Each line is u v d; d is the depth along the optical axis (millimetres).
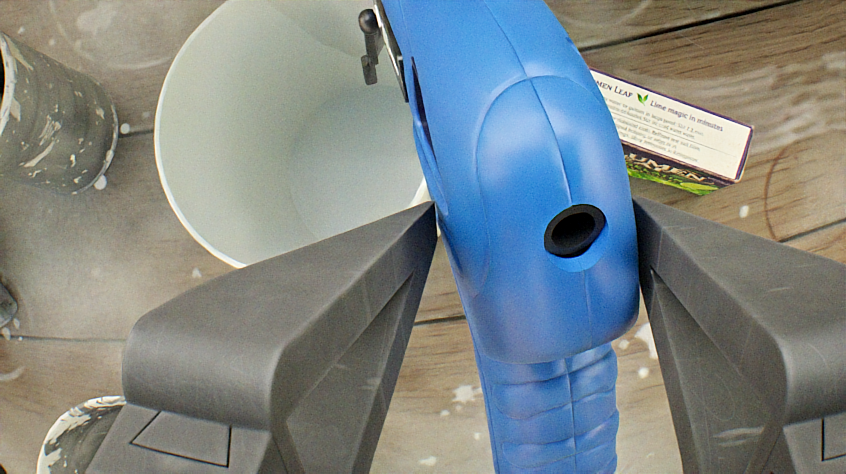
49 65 351
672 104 287
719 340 79
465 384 323
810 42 355
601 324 108
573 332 107
